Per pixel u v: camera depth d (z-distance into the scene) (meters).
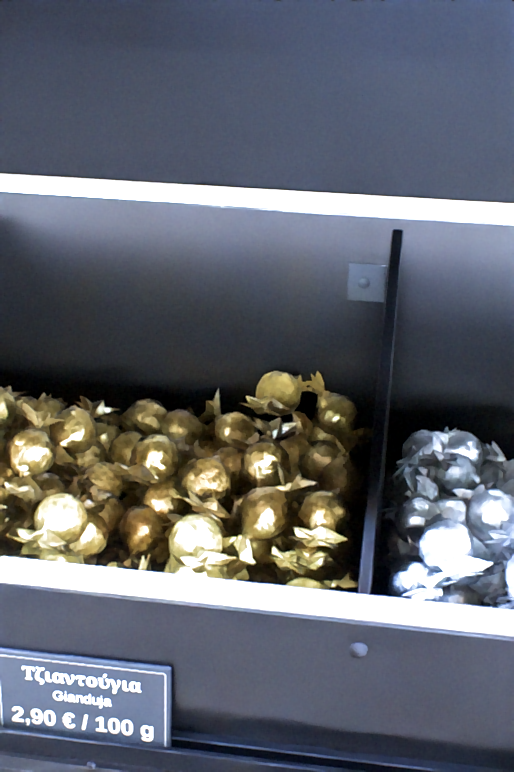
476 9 0.504
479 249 0.545
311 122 0.539
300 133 0.543
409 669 0.441
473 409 0.587
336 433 0.552
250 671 0.454
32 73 0.549
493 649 0.430
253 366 0.594
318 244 0.556
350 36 0.518
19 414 0.588
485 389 0.580
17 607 0.457
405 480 0.535
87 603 0.450
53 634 0.461
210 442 0.594
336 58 0.523
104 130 0.557
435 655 0.436
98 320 0.595
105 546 0.525
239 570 0.485
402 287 0.560
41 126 0.561
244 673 0.455
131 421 0.585
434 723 0.453
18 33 0.541
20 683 0.471
